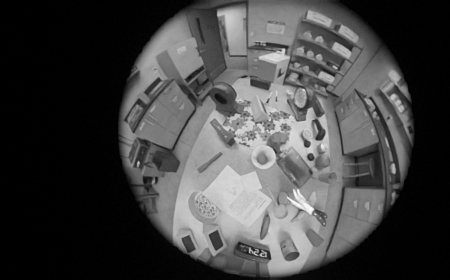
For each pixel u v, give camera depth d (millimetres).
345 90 1947
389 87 455
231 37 2244
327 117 1779
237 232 226
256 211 295
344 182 1093
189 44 654
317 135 480
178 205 222
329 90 2227
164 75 740
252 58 1583
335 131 1616
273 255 159
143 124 425
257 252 154
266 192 346
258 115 469
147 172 473
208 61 1549
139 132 372
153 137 604
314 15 543
